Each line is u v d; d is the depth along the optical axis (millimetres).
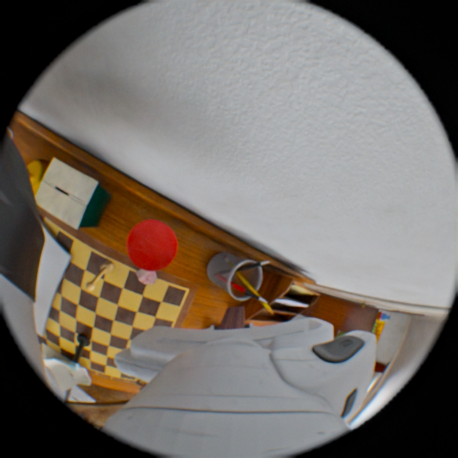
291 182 74
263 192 97
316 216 92
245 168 80
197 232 304
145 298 241
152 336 102
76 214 120
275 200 100
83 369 112
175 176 129
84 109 53
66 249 157
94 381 120
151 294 248
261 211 128
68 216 113
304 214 98
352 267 155
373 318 732
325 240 121
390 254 74
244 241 300
